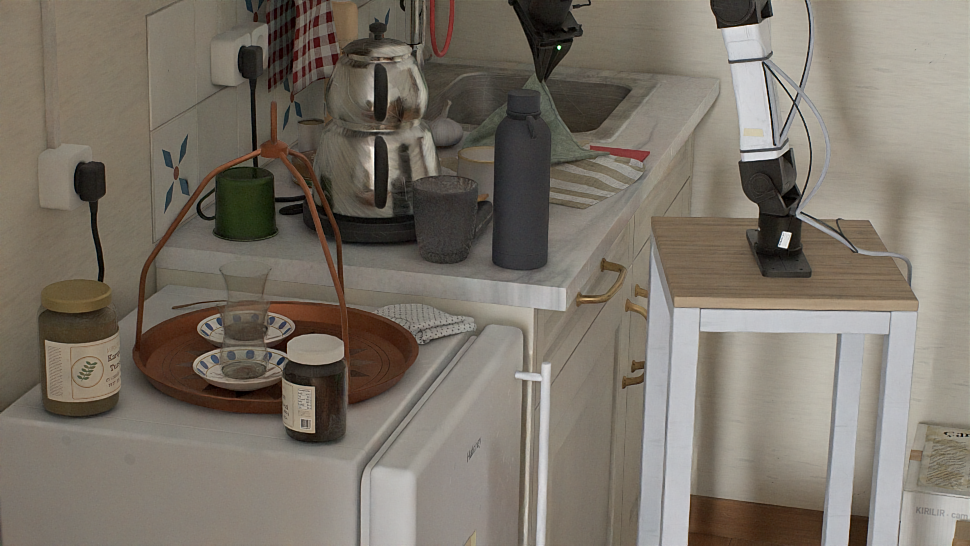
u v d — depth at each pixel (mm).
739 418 4067
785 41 3829
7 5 2400
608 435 3368
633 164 3257
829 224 3280
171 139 2884
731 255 3123
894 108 3814
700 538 4128
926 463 3767
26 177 2488
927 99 3794
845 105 3835
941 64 3770
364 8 3643
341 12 3362
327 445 2339
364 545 2337
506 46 3967
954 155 3812
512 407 2705
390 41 2889
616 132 3468
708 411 4079
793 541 4100
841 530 3433
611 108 3817
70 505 2406
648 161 3318
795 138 3877
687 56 3884
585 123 3837
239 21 3084
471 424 2506
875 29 3781
